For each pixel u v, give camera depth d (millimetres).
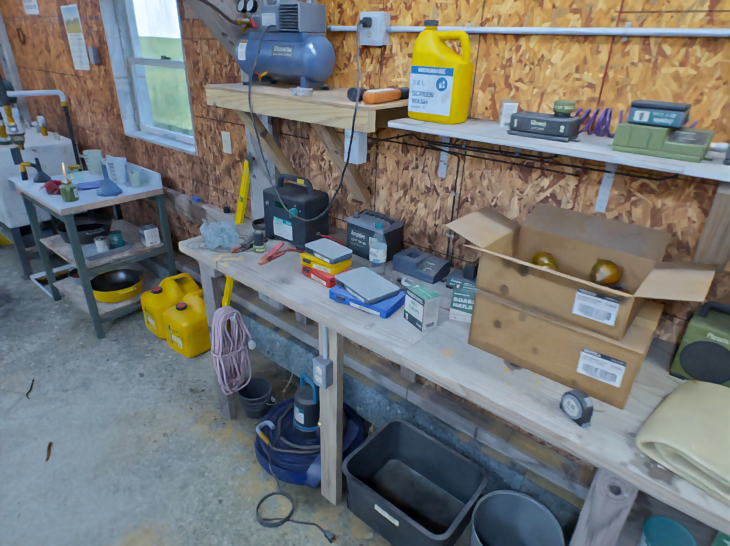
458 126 1414
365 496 1772
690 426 1016
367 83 1840
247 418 2366
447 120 1433
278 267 1807
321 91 1765
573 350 1171
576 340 1158
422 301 1391
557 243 1388
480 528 1671
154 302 2861
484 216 1436
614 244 1305
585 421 1084
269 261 1844
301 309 1567
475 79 1553
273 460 2073
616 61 1281
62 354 2791
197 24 2408
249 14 2054
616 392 1137
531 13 1379
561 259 1396
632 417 1123
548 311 1201
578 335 1150
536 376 1253
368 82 1835
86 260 2848
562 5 1321
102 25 3047
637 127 1093
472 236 1314
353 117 1406
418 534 1628
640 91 1268
